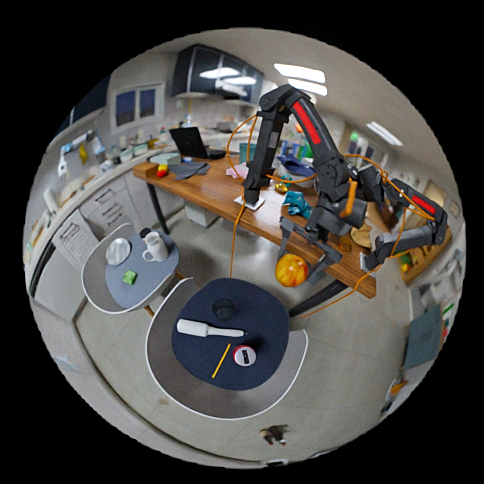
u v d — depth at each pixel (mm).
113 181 624
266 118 255
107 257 500
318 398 492
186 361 348
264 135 296
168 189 583
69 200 357
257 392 291
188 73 460
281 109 220
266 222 468
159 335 354
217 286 554
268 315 501
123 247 573
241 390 305
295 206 527
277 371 363
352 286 368
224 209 486
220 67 566
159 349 318
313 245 430
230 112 1713
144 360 580
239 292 550
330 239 464
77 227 415
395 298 1081
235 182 635
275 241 445
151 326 334
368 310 997
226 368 356
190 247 1258
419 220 1472
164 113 894
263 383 333
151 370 220
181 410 380
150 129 919
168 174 662
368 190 265
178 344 383
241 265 1208
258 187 483
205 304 499
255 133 1988
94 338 488
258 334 450
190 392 229
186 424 285
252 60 556
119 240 574
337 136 2947
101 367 341
